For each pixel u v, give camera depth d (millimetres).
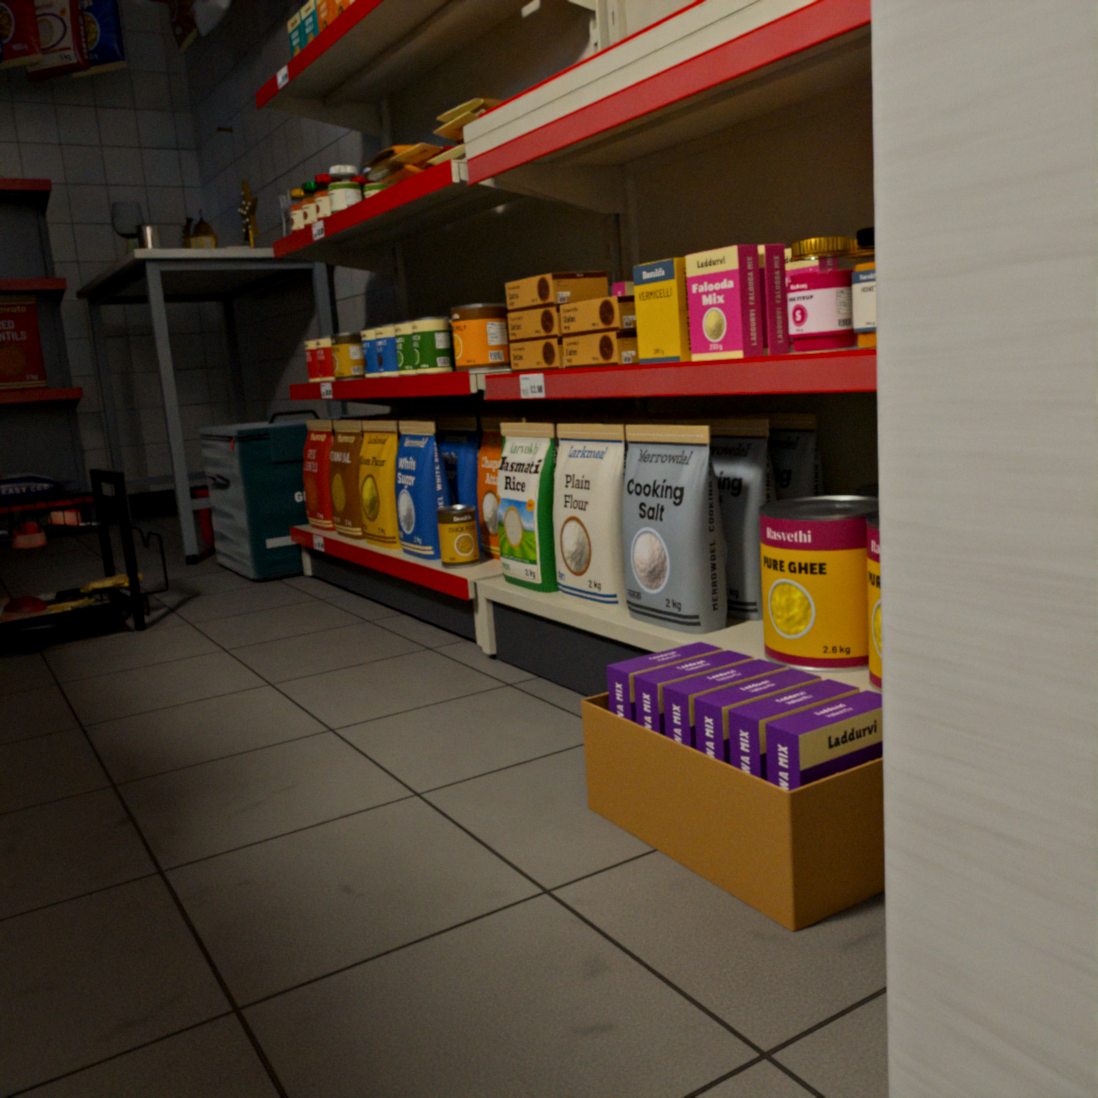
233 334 4060
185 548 3007
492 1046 770
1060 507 311
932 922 379
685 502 1318
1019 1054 355
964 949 368
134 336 4257
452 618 1963
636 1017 792
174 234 4294
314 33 2239
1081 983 330
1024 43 298
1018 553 325
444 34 2137
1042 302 306
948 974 376
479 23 2086
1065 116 291
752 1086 708
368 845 1118
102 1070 776
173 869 1095
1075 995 332
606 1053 753
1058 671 320
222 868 1089
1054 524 313
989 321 321
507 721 1479
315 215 2404
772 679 1045
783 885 892
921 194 335
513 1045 770
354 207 2074
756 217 1594
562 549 1566
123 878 1083
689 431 1326
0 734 1590
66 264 4094
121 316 4222
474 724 1477
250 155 3711
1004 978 355
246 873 1074
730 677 1062
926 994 387
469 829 1139
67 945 958
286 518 2677
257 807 1241
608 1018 793
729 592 1401
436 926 944
